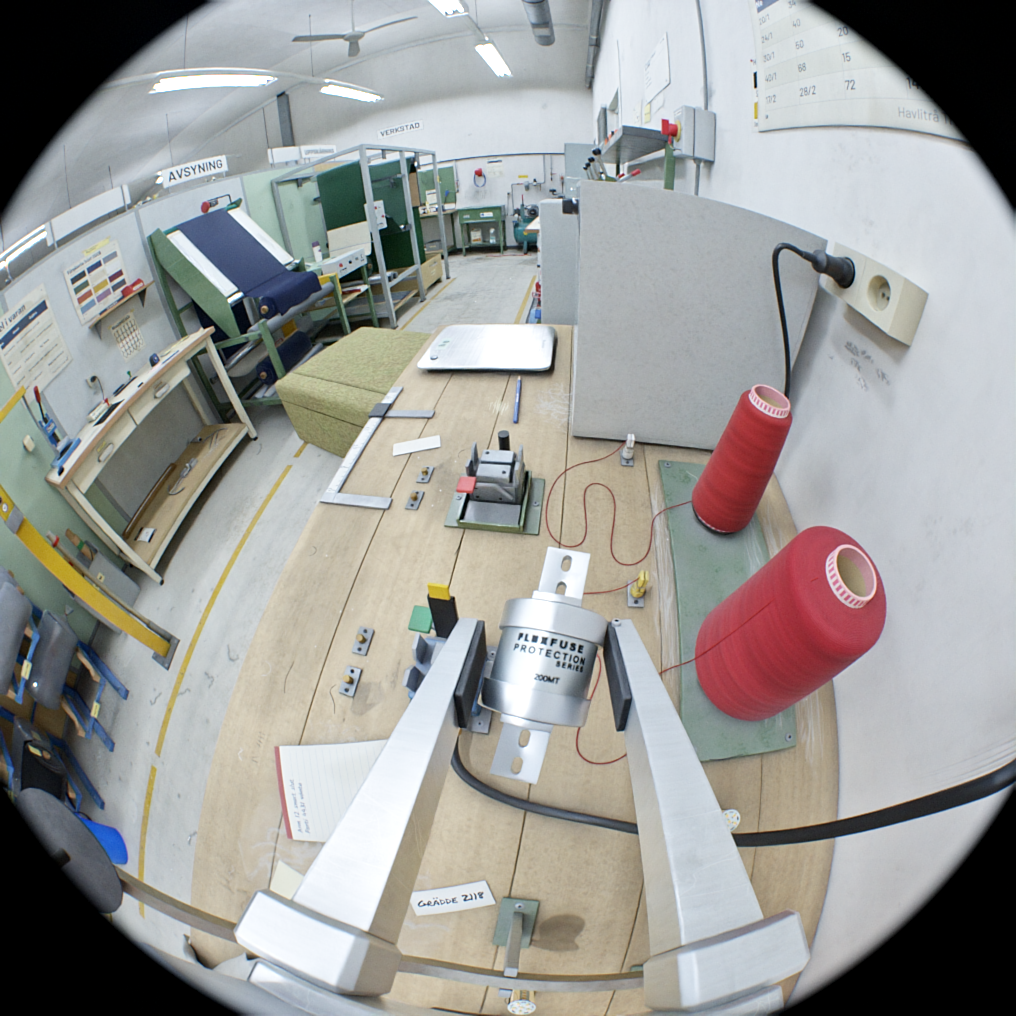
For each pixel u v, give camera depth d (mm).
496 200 4912
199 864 138
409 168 2661
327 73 2538
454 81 3061
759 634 205
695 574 379
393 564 422
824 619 158
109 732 729
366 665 338
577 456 528
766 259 286
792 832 84
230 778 231
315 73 2434
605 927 145
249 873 155
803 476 412
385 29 1661
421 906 167
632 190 273
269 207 2060
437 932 147
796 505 427
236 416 2412
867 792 140
